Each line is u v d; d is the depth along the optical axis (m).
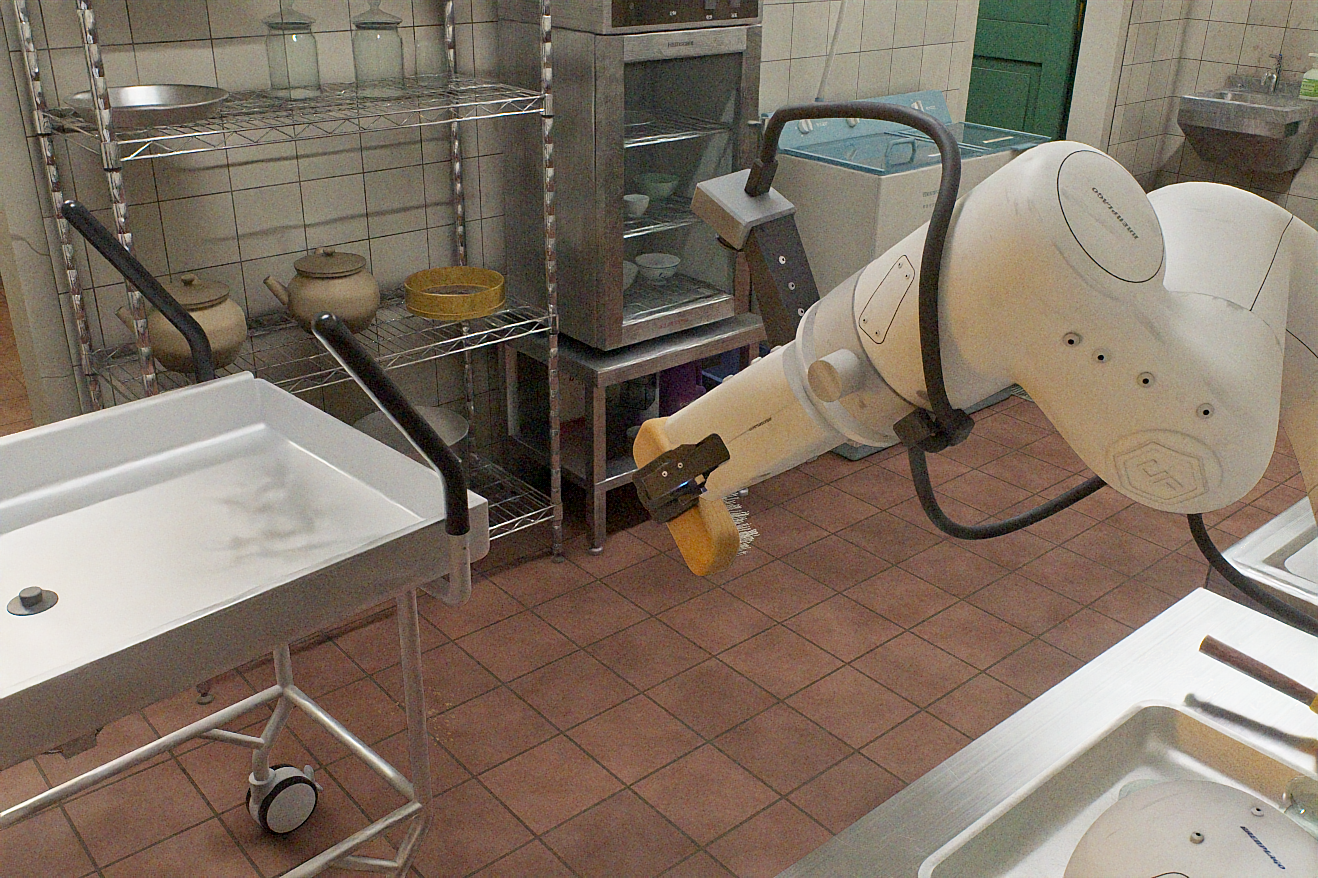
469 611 2.700
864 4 3.529
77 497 1.683
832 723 2.362
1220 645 1.010
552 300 2.622
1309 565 1.224
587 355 2.777
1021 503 3.228
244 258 2.546
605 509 2.897
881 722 2.368
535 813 2.118
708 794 2.171
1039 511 0.610
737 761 2.254
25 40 2.119
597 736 2.312
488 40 2.755
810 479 3.335
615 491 3.248
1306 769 0.873
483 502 1.502
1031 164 0.432
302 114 2.214
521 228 2.861
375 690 2.431
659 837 2.070
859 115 0.503
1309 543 1.265
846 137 3.496
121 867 1.985
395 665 2.509
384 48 2.596
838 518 3.132
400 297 2.813
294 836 2.056
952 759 0.929
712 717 2.372
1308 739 0.959
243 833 2.060
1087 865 0.417
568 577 2.840
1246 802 0.410
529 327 2.945
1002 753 0.937
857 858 0.832
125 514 1.641
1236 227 0.475
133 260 1.710
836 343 0.508
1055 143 0.441
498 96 2.422
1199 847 0.391
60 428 1.686
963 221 0.450
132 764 1.817
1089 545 3.027
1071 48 4.661
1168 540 3.058
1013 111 4.901
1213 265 0.463
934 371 0.466
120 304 2.408
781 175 3.351
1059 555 2.978
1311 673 1.041
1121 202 0.438
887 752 2.285
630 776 2.210
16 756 1.170
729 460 0.565
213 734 1.910
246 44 2.402
